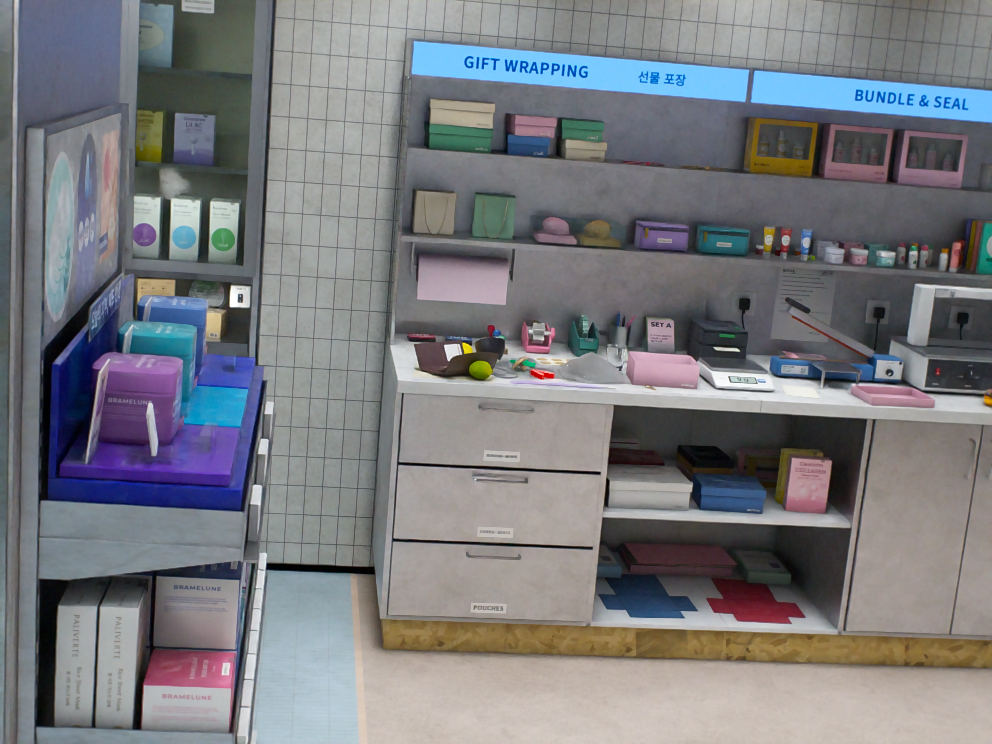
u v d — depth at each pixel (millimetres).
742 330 4800
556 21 4799
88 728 1538
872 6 4909
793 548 5081
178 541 1503
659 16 4834
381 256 4904
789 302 4697
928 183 4909
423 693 4221
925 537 4575
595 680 4412
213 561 1512
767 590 4936
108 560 1499
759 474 5030
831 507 4713
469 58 4557
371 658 4434
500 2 4765
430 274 4769
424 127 4766
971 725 4320
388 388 4674
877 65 4955
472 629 4530
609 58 4607
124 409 1570
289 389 4968
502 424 4335
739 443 5177
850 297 5103
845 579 4595
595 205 4927
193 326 1834
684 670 4543
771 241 4874
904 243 5016
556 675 4425
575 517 4426
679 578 4988
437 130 4629
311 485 5051
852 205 5031
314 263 4883
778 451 5019
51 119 1523
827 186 5005
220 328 4980
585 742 4000
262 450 1767
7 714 1478
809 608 4806
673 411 5123
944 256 4939
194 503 1503
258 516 1564
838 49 4928
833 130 4841
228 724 1568
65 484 1483
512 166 4866
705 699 4344
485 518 4393
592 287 4989
